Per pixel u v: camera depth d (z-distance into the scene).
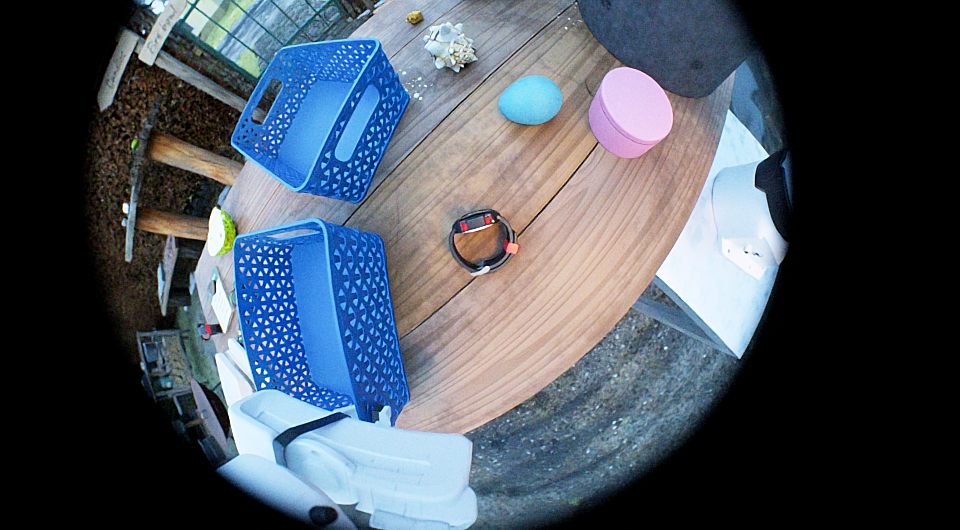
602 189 0.232
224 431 0.719
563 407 0.676
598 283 0.210
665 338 0.599
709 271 0.178
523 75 0.293
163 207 1.327
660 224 0.197
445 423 0.214
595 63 0.264
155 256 1.413
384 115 0.295
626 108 0.189
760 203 0.103
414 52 0.362
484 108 0.299
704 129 0.188
